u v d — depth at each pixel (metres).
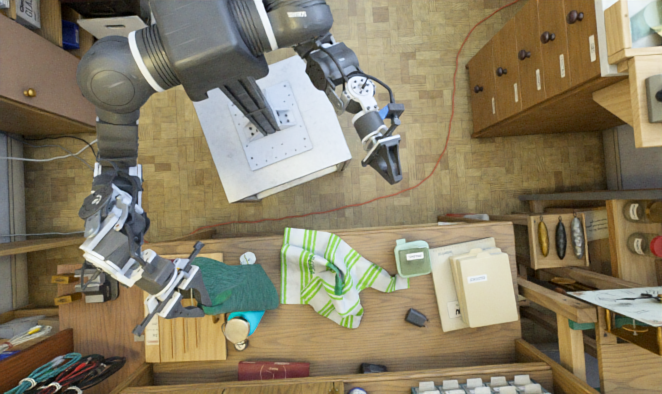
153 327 1.066
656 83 0.800
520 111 1.295
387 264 1.093
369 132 0.730
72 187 1.779
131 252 0.519
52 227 1.772
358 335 1.086
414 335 1.086
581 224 1.319
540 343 1.754
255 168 1.300
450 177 1.784
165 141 1.787
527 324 1.761
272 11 0.581
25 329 1.528
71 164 1.783
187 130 1.789
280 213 1.777
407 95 1.797
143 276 0.549
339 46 0.793
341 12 1.810
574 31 0.992
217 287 0.737
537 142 1.790
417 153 1.788
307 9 0.576
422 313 1.089
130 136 0.658
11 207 1.698
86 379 0.875
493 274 1.005
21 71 1.306
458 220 1.489
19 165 1.757
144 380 1.027
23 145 1.786
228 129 1.315
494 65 1.460
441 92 1.798
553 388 0.900
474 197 1.781
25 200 1.777
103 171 0.708
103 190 0.624
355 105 0.759
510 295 1.004
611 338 0.860
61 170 1.782
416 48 1.805
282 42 0.607
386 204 1.779
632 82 0.835
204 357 1.063
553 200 1.651
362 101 0.735
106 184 0.635
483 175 1.785
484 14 1.811
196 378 1.081
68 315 1.106
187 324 1.067
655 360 0.859
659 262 1.158
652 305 0.730
